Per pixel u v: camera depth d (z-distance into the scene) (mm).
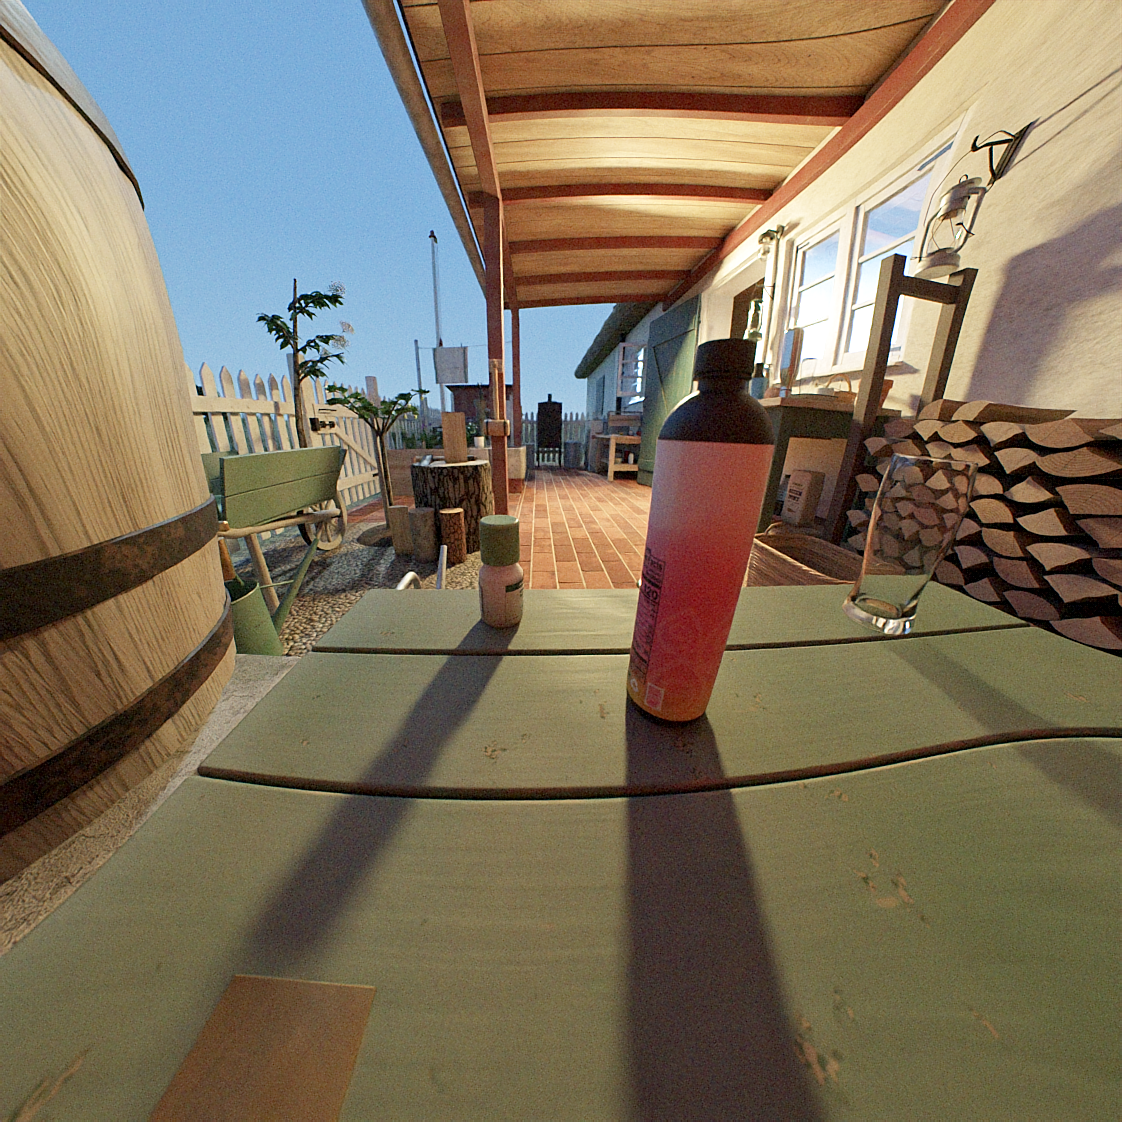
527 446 5448
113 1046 72
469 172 1451
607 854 122
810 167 1266
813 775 152
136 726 200
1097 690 182
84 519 164
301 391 1874
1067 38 676
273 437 1732
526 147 1316
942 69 839
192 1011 75
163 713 222
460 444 1631
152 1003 76
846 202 1187
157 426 220
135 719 199
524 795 149
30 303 136
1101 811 119
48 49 166
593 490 3454
